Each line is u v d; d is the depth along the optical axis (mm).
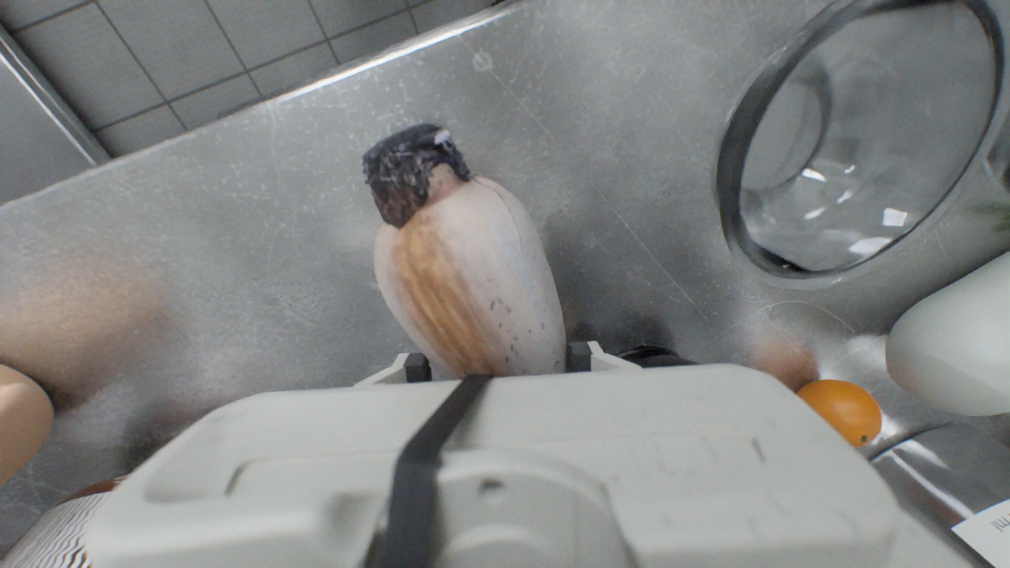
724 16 177
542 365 174
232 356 219
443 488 83
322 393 141
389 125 176
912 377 255
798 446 101
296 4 841
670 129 198
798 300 267
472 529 86
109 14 802
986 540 302
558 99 183
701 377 136
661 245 229
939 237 260
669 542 79
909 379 258
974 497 319
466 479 82
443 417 105
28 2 775
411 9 877
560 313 182
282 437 118
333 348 226
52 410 206
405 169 135
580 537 87
